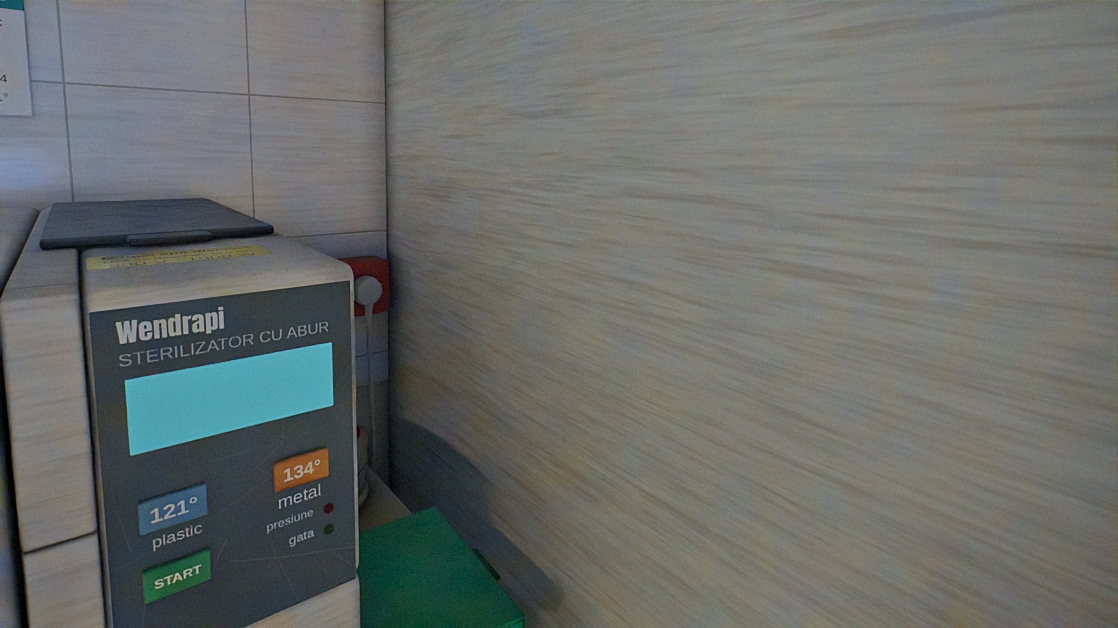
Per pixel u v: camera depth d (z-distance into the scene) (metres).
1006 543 0.322
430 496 0.881
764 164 0.421
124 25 0.709
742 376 0.446
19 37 0.650
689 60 0.466
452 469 0.821
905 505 0.361
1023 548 0.316
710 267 0.463
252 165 0.812
